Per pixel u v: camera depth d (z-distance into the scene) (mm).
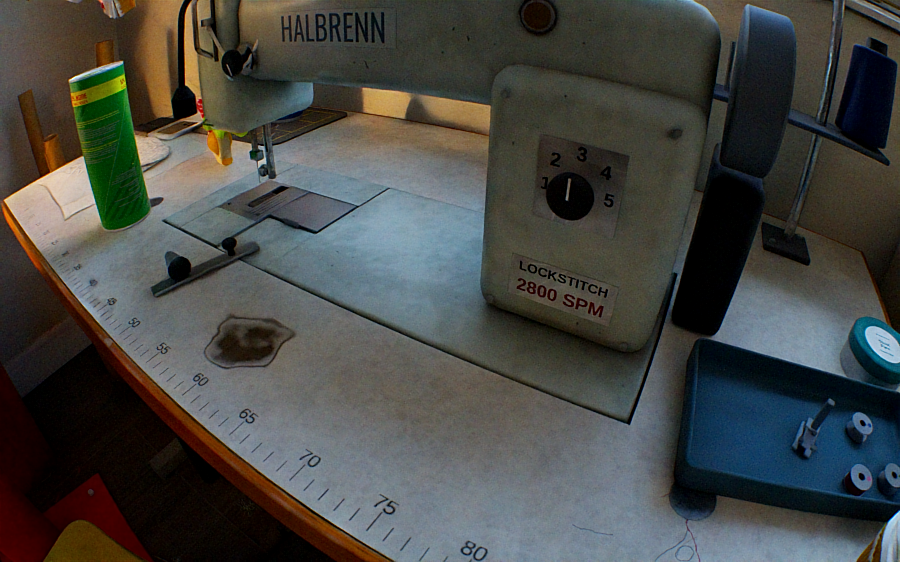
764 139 203
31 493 815
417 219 454
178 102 418
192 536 854
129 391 1185
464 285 370
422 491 228
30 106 831
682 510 211
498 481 234
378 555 197
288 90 434
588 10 221
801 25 383
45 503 807
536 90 246
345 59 314
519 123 260
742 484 203
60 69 957
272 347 310
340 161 581
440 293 362
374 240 422
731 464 229
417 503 222
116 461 979
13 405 771
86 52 1015
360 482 231
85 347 1308
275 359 301
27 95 811
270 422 259
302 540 764
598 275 281
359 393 282
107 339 304
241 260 400
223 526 892
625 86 229
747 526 196
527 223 290
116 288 357
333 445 249
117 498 889
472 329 329
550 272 298
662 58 213
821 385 263
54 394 1119
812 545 176
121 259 395
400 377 294
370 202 483
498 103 261
